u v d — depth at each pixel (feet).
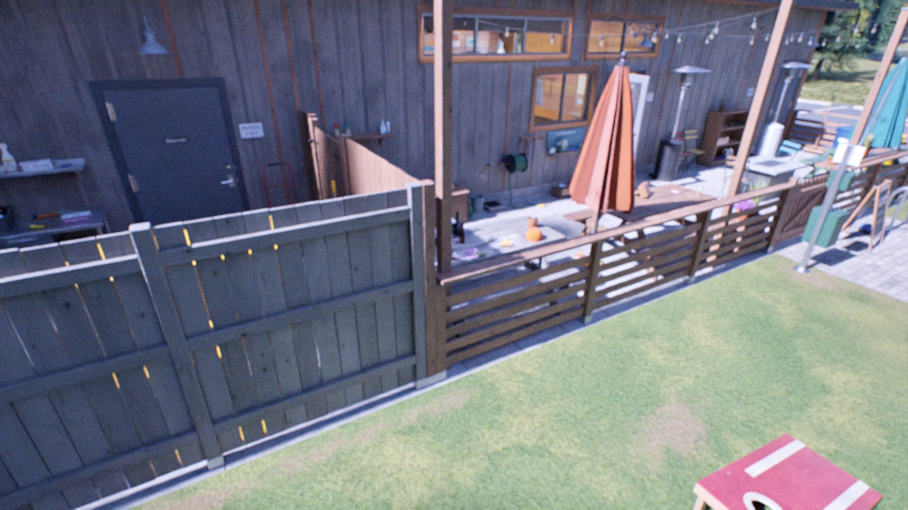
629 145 15.472
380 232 10.521
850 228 24.392
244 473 10.448
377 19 19.636
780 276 19.416
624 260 15.926
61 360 8.197
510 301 13.721
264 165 18.867
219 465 10.570
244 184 19.455
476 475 10.515
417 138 22.798
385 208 10.343
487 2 21.880
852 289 18.538
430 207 10.756
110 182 17.070
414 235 10.854
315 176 19.396
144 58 16.148
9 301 7.471
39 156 15.753
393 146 22.309
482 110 24.086
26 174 15.048
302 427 11.669
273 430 11.160
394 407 12.341
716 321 16.302
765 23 33.485
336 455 10.931
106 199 17.213
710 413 12.362
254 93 18.349
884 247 22.278
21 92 14.905
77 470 9.068
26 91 14.956
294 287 9.960
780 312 16.907
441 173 10.933
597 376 13.597
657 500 10.041
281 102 18.985
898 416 12.393
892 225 24.159
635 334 15.513
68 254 7.631
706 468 10.801
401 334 12.054
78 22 14.946
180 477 10.327
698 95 32.785
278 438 11.345
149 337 8.817
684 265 18.185
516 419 12.043
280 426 11.220
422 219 10.795
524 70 24.438
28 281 7.387
